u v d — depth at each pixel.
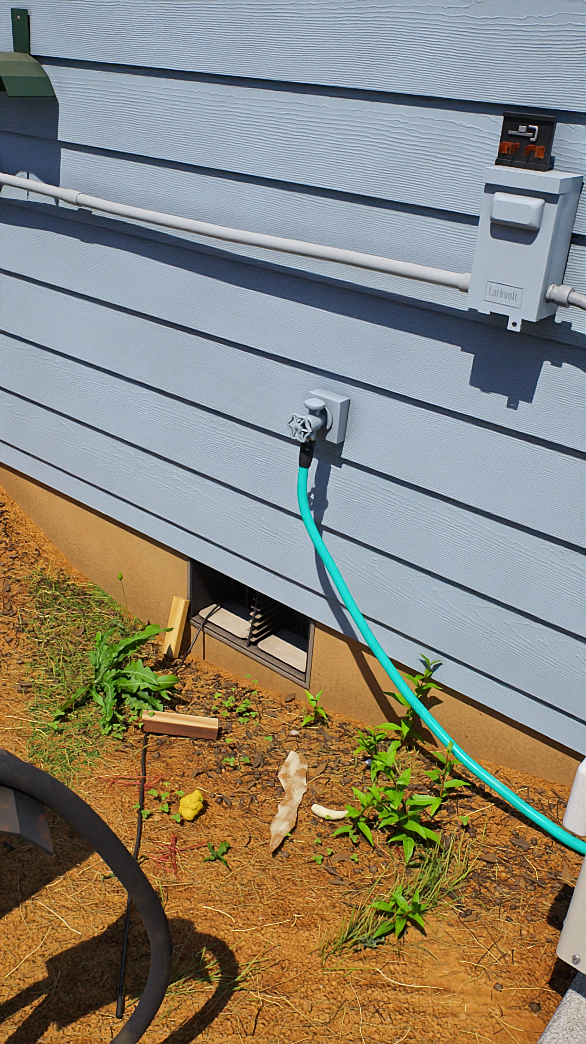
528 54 1.421
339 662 2.181
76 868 1.557
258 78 1.760
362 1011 1.354
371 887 1.580
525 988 1.399
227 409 2.102
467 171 1.548
